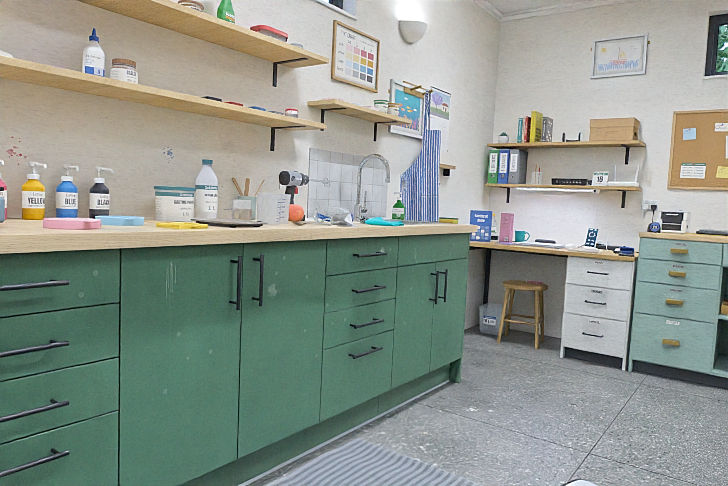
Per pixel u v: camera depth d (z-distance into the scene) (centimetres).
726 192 362.3
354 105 276.2
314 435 219.4
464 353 374.5
